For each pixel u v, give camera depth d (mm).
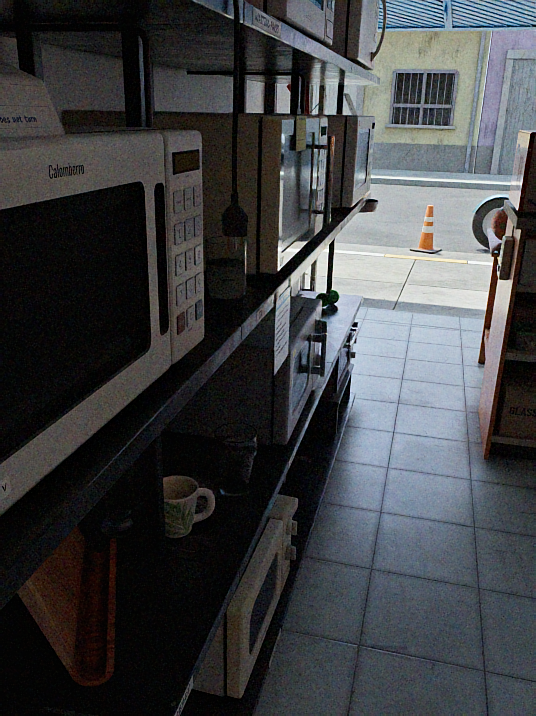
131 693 906
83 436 592
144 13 772
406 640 1744
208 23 848
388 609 1852
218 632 1388
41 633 1005
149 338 711
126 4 708
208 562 1173
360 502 2357
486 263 6212
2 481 483
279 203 1195
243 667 1422
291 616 1817
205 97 2099
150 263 687
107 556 1156
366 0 1966
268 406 1524
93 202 570
